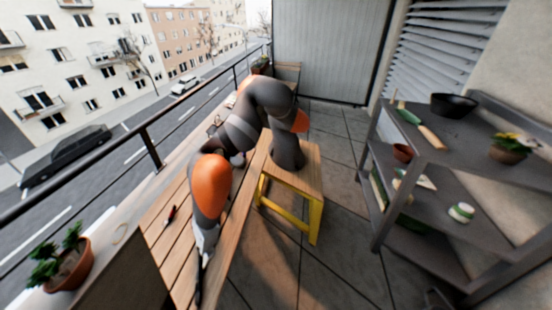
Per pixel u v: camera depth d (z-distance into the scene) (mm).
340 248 830
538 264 437
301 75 2179
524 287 465
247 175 691
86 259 481
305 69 2108
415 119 650
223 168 366
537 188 389
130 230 585
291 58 2177
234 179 684
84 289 460
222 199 349
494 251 489
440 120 635
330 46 1807
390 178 736
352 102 1889
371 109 1685
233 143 419
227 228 523
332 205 1015
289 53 2164
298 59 2118
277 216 1011
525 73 500
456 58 809
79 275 460
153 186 742
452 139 549
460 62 770
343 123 1693
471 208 536
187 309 388
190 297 401
